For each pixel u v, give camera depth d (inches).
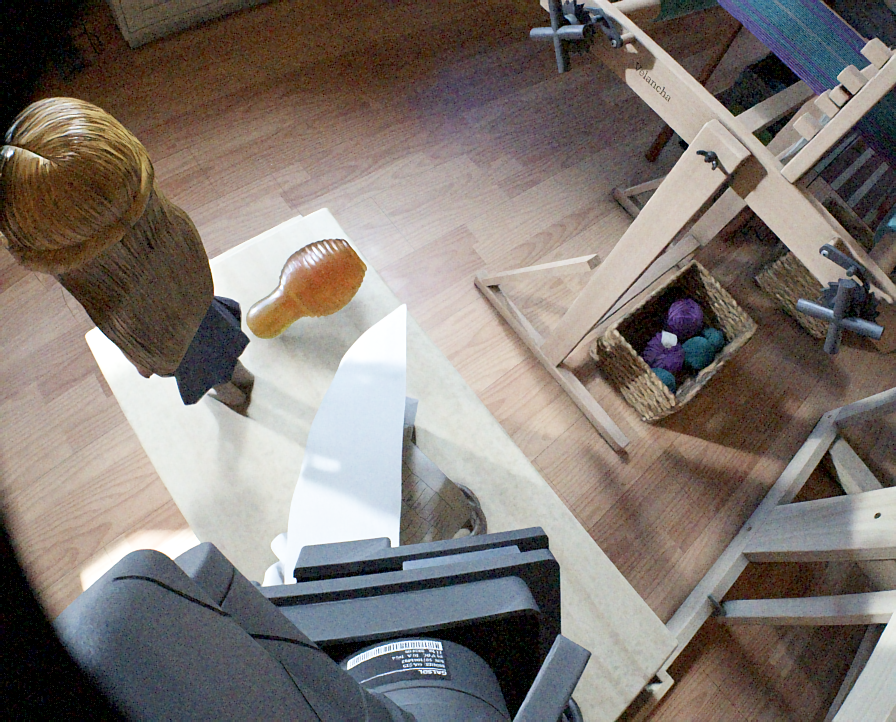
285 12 55.94
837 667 41.27
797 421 51.01
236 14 53.95
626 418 45.98
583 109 61.66
